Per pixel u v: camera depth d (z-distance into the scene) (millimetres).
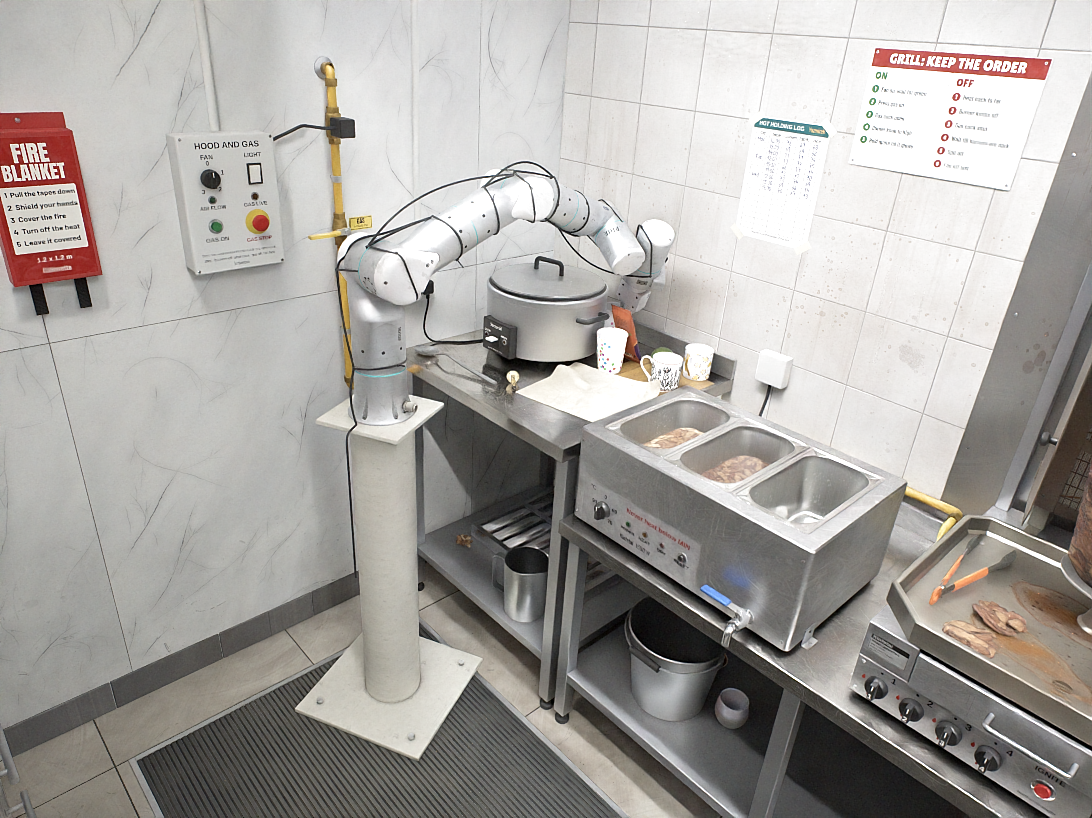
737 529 1488
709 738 1917
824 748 1911
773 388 2127
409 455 1866
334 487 2373
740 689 2068
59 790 1902
